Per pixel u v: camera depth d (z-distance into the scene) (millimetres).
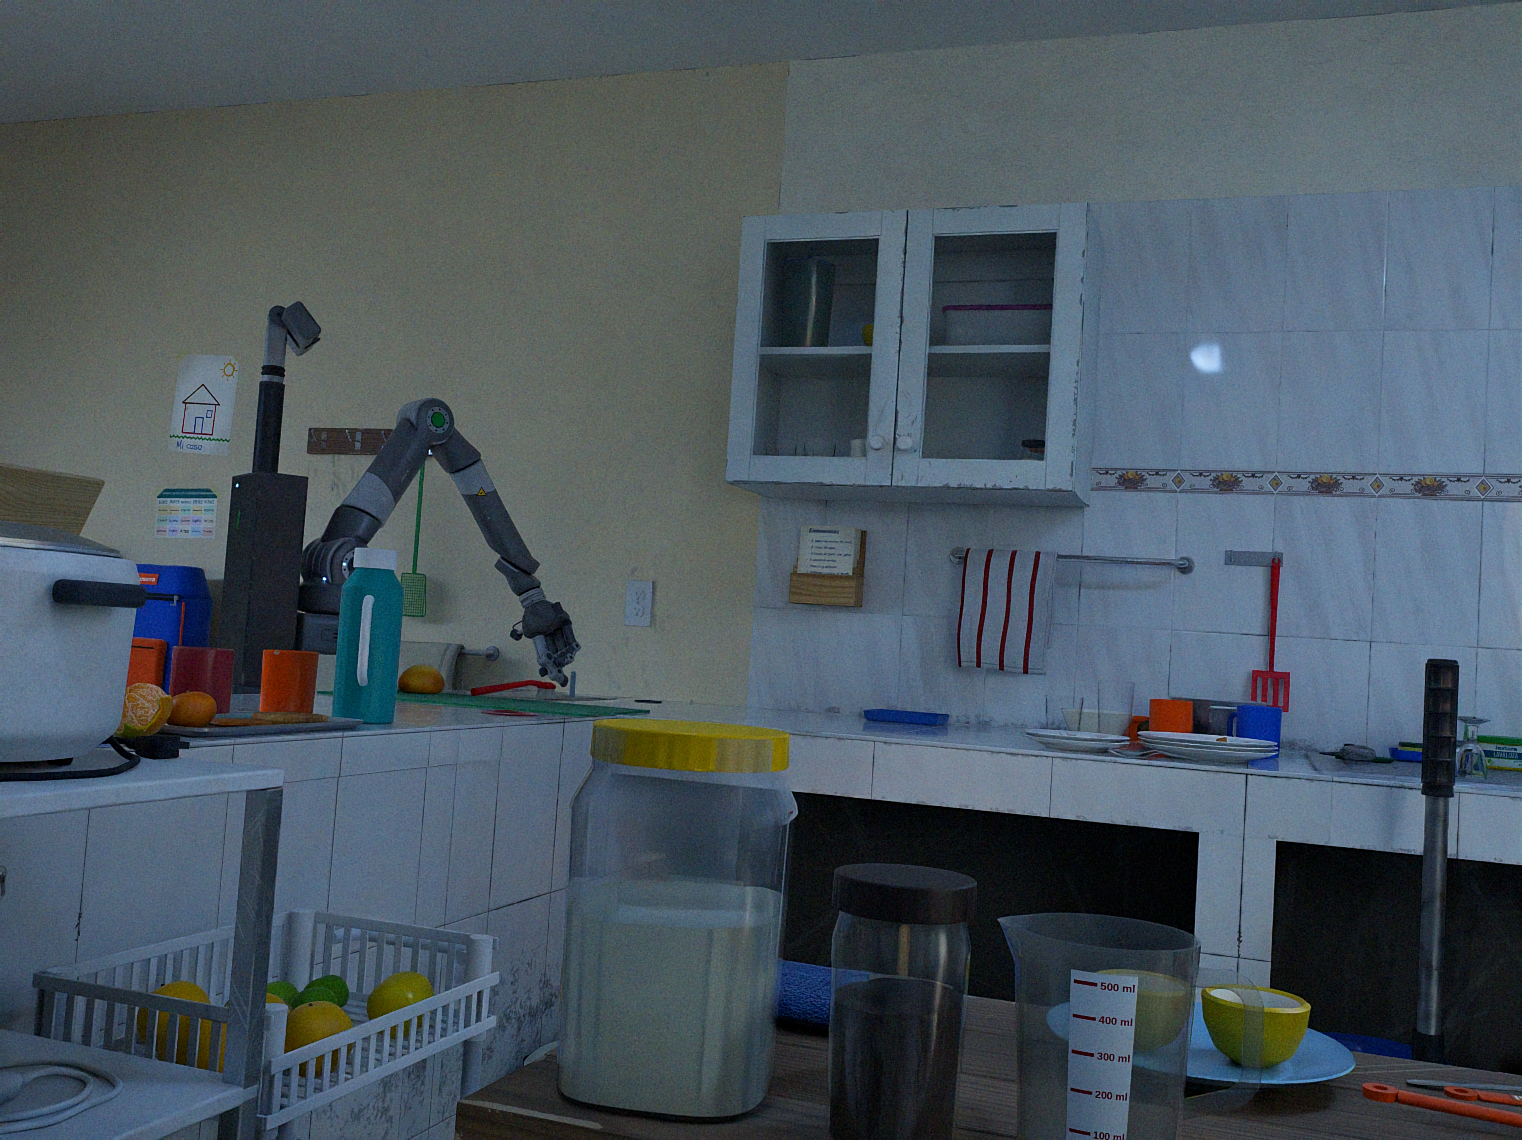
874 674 3295
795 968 1054
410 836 2066
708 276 3508
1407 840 2238
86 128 4210
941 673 3243
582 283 3623
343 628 2082
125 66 3799
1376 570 2956
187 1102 1124
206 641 3823
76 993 1332
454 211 3766
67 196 4215
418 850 2088
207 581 3944
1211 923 2326
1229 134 3119
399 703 2625
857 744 2544
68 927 1475
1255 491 3047
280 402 3053
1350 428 2993
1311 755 2800
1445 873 2079
